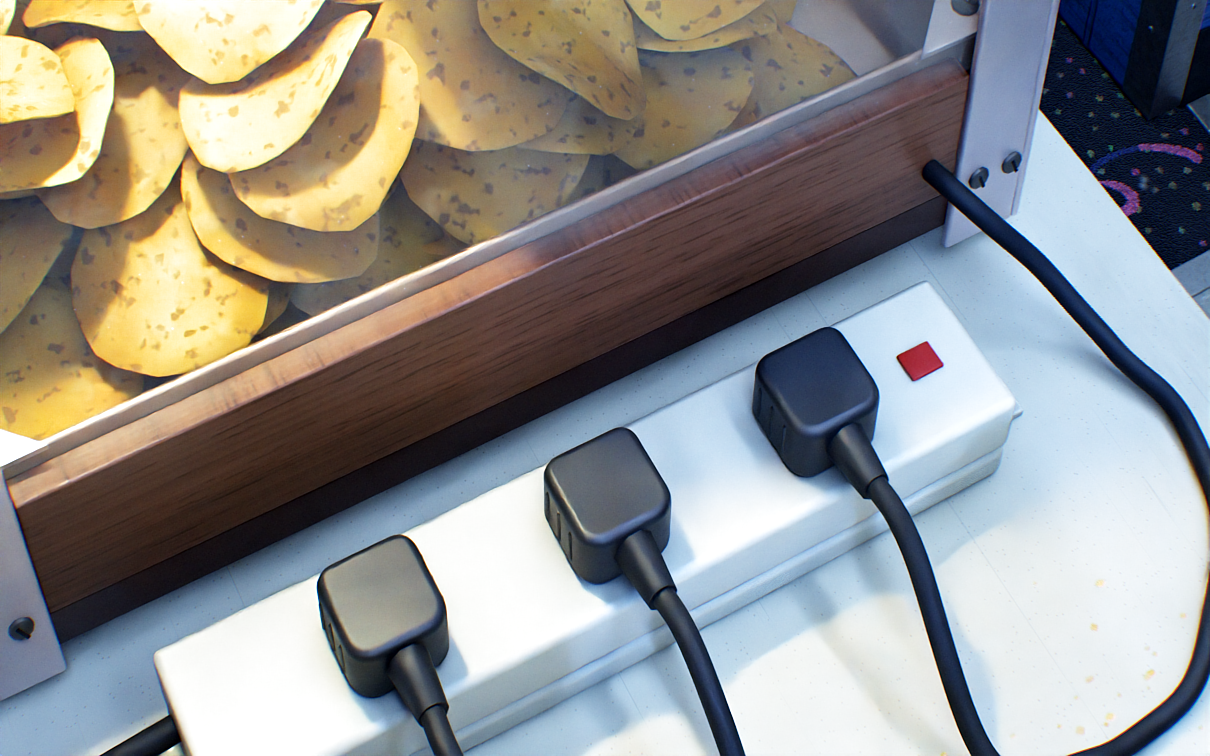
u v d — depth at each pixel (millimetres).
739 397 629
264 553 637
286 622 582
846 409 599
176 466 574
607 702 607
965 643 618
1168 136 2145
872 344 640
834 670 613
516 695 587
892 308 649
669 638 611
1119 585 630
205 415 569
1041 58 658
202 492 587
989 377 633
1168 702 598
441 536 599
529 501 606
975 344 642
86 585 587
